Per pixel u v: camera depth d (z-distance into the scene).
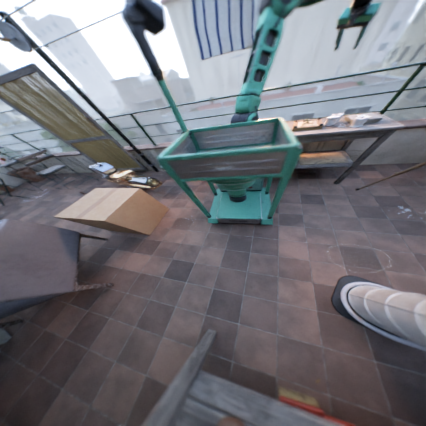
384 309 0.552
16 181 2.973
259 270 0.969
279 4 0.443
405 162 1.540
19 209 2.194
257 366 0.657
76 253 1.002
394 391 0.555
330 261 0.939
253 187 1.246
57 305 1.011
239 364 0.671
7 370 0.790
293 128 1.065
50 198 2.306
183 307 0.879
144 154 2.077
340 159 1.317
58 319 0.942
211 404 0.461
